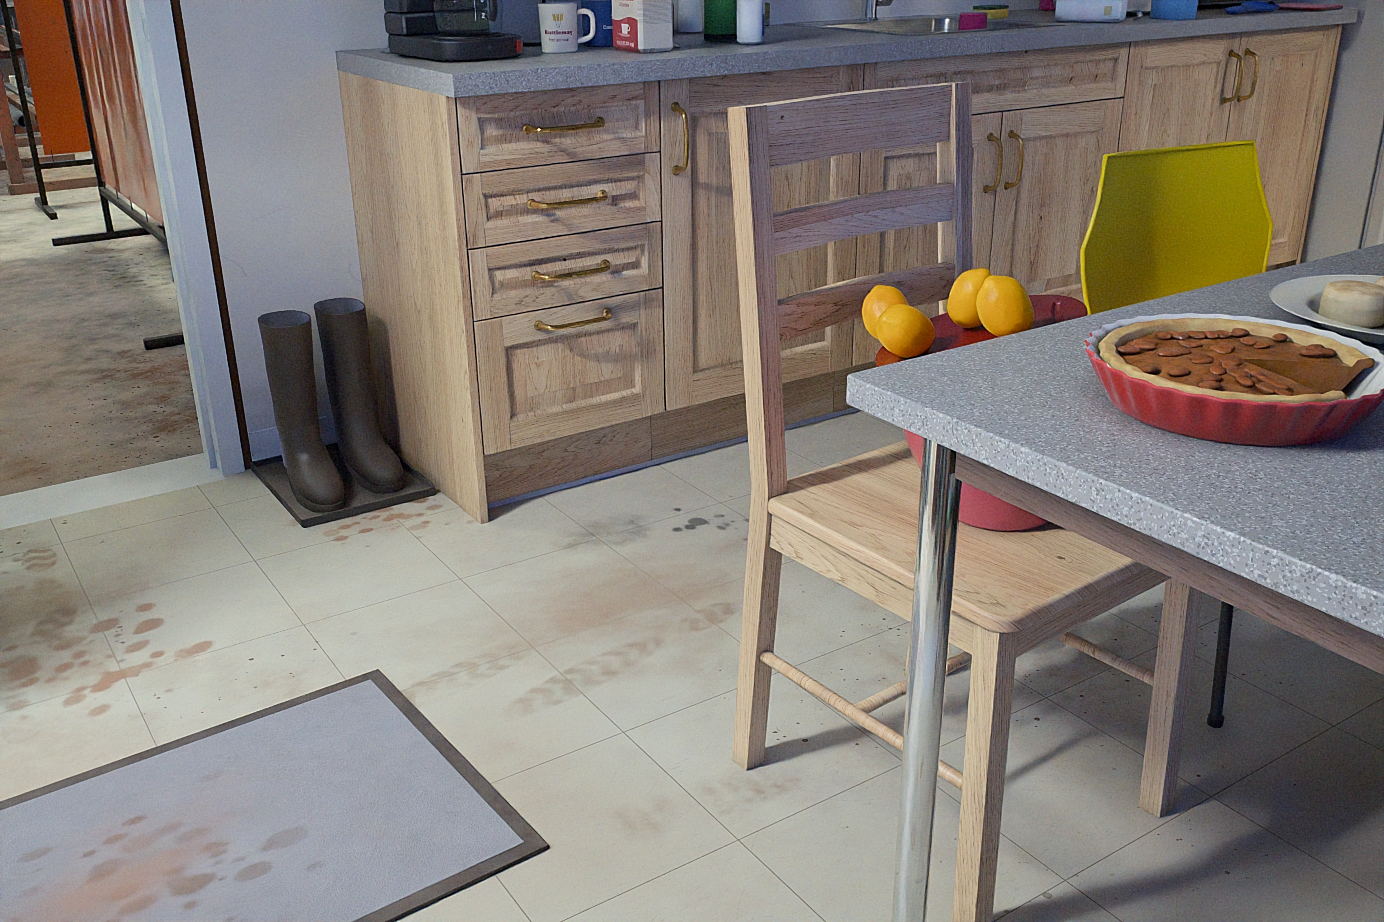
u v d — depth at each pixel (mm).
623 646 2196
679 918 1591
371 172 2724
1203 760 1880
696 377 2845
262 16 2641
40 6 5442
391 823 1755
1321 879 1644
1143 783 1766
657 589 2384
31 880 1656
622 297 2667
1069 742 1925
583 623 2268
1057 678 2088
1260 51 3599
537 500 2761
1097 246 2080
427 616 2299
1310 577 850
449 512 2709
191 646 2211
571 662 2150
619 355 2711
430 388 2719
